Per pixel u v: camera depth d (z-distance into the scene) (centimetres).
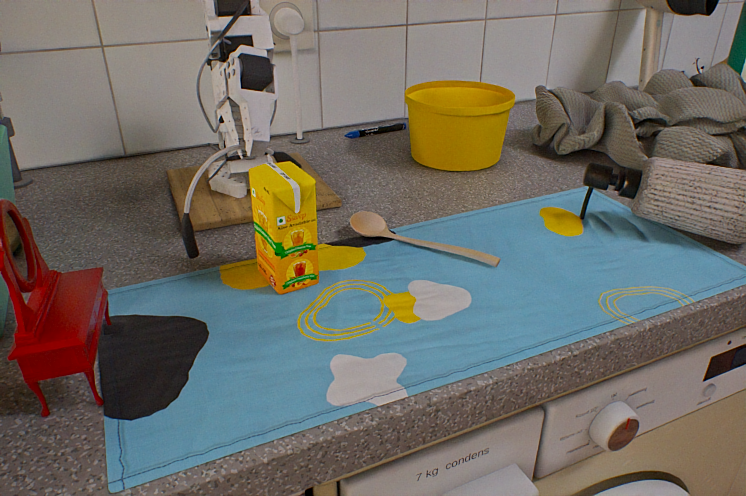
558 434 55.2
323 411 40.3
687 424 67.0
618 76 117.8
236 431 38.7
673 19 117.3
